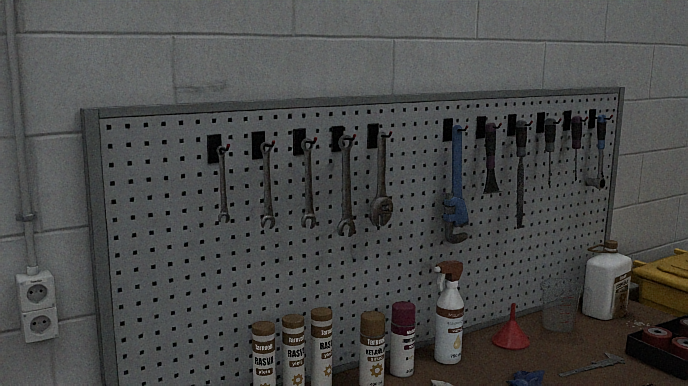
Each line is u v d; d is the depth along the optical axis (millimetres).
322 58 1663
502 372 1857
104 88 1387
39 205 1359
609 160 2353
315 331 1649
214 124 1506
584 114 2226
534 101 2077
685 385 1785
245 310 1644
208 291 1578
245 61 1551
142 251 1469
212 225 1551
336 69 1691
